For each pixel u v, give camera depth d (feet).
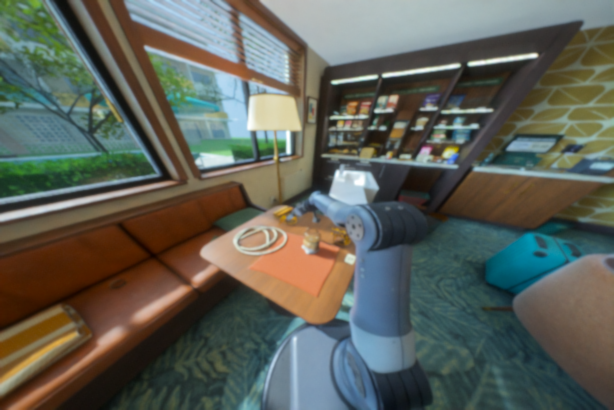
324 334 1.486
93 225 2.385
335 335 1.479
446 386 2.361
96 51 2.228
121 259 2.677
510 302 3.556
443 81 5.794
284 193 6.950
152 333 2.228
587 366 1.870
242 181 4.981
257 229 2.606
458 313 3.325
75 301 2.281
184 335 2.911
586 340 1.886
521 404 2.212
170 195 3.426
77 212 2.437
